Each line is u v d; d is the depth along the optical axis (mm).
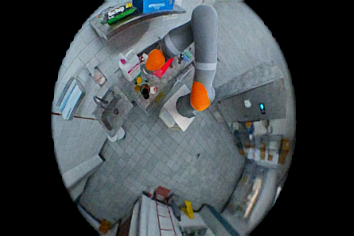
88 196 737
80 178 382
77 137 389
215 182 2166
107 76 490
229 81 1534
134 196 1298
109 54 357
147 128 1565
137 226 545
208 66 300
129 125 1438
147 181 1460
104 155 1170
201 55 269
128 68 501
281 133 754
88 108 443
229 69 1357
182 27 229
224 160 2348
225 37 882
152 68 444
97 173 1027
